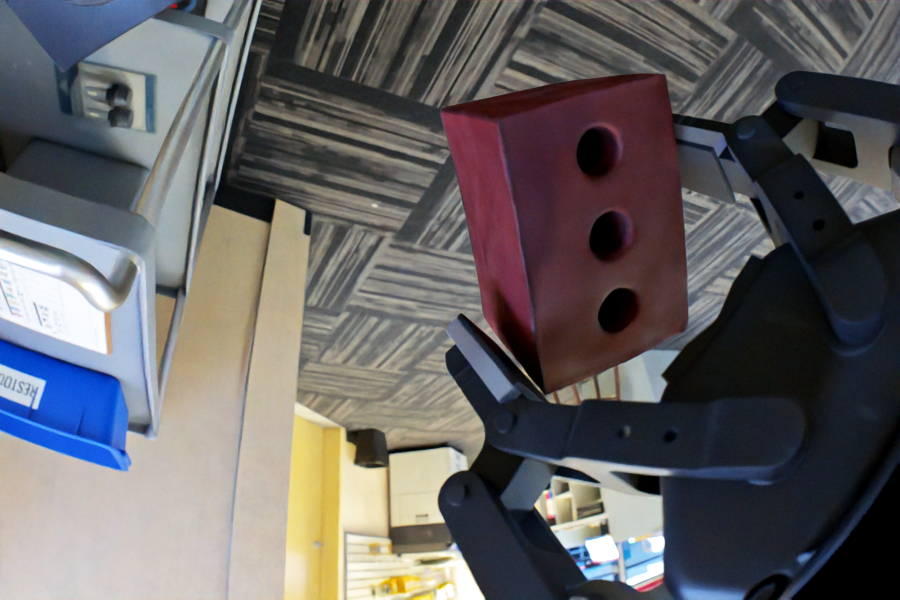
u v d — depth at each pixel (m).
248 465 1.000
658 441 0.063
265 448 1.054
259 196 1.609
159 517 0.820
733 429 0.052
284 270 1.455
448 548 3.291
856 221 1.910
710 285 2.187
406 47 1.231
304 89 1.318
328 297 2.078
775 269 0.071
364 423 3.491
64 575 0.598
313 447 3.332
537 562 0.065
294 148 1.468
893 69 1.193
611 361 0.116
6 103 0.707
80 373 0.619
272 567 0.848
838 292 0.051
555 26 1.185
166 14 0.614
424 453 4.006
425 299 2.101
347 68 1.274
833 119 0.079
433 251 1.845
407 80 1.303
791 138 0.091
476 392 0.112
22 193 0.355
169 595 0.693
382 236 1.773
